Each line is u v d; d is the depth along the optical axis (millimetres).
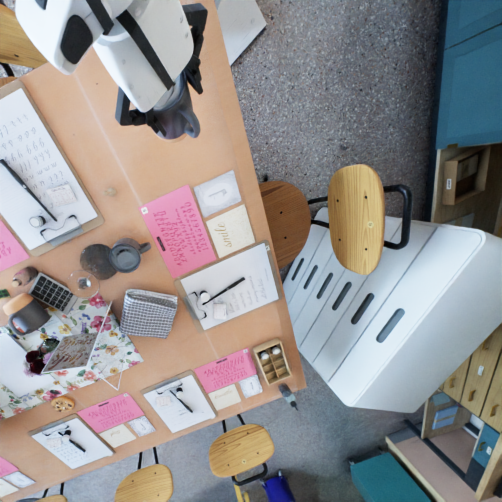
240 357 980
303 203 1029
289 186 989
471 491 2266
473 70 1078
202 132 614
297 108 1254
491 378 1536
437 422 2415
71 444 1084
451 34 1098
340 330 1174
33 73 525
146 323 772
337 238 929
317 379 2246
